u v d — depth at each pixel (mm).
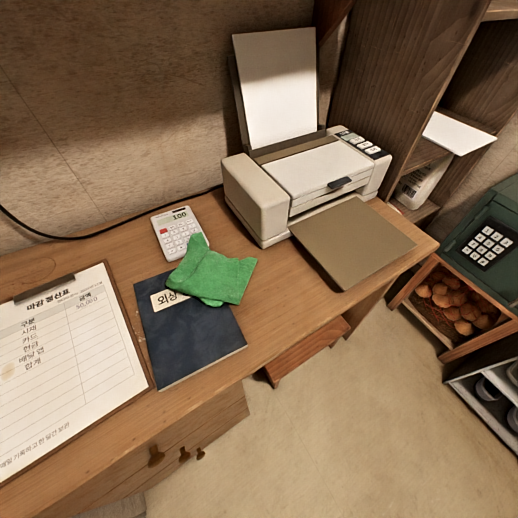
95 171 546
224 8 478
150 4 423
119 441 356
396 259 582
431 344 1200
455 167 1029
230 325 453
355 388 1068
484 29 804
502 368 912
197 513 824
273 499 849
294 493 860
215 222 635
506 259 762
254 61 524
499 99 839
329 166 572
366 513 838
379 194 745
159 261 553
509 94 815
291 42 545
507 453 952
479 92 875
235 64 514
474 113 908
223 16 485
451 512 847
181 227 598
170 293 489
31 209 531
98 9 396
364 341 1197
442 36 475
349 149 625
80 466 339
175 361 412
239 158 579
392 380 1093
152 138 563
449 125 870
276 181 535
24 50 384
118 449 351
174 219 611
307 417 997
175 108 547
